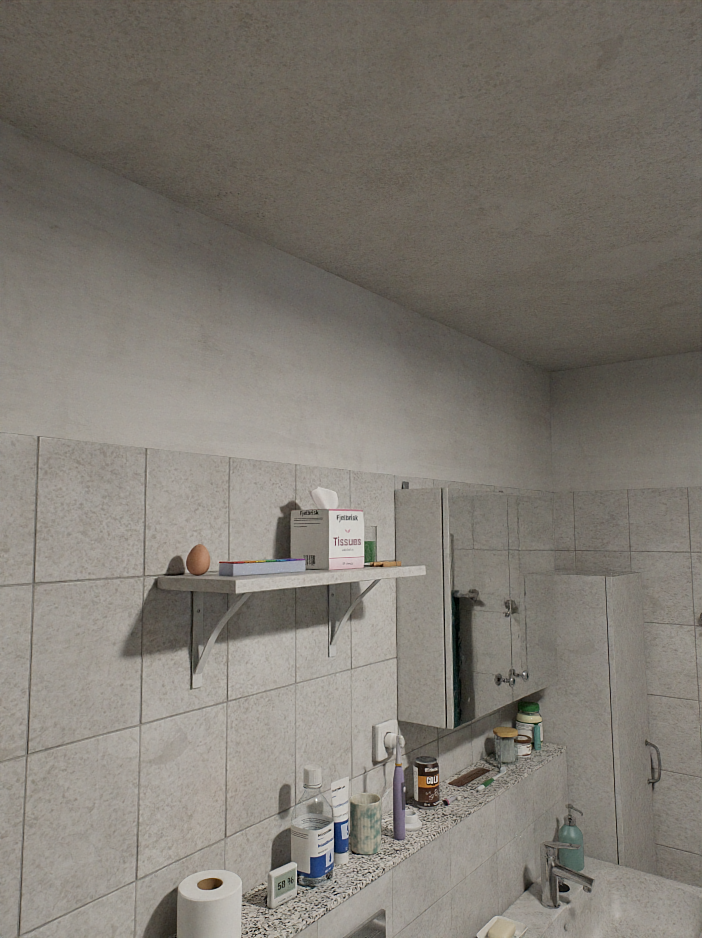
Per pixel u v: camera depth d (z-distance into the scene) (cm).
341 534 149.4
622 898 214.0
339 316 179.1
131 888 122.4
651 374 266.7
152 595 128.8
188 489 136.7
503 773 209.0
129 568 125.3
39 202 116.5
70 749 114.8
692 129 116.1
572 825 217.9
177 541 133.9
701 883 246.7
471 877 181.9
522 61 98.9
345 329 180.8
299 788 156.9
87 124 113.3
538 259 169.7
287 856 152.8
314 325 171.0
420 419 207.6
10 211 112.5
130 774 123.3
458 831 178.1
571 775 237.7
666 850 253.5
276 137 116.9
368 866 152.7
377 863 154.0
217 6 88.4
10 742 107.3
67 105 108.4
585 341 243.2
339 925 139.9
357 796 164.6
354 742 173.3
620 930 208.4
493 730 221.1
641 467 266.6
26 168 115.1
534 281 184.5
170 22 91.1
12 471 109.7
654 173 130.0
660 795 255.6
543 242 159.8
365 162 124.8
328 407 173.5
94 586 119.7
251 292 154.4
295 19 90.5
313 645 163.2
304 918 132.7
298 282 167.1
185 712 133.5
